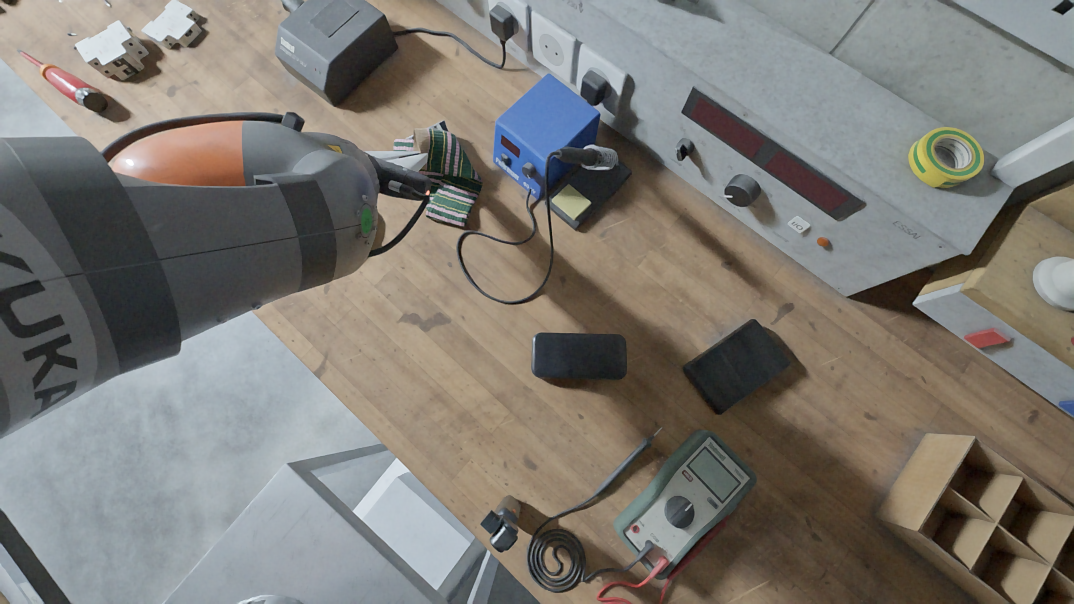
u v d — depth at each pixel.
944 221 0.462
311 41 0.685
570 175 0.697
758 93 0.506
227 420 1.486
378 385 0.618
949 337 0.623
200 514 1.412
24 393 0.177
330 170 0.307
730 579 0.550
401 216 0.683
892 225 0.492
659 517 0.533
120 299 0.200
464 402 0.610
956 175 0.455
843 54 0.511
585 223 0.675
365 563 0.602
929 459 0.554
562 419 0.602
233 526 0.616
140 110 0.740
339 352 0.630
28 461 1.462
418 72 0.751
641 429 0.597
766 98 0.504
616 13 0.538
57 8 0.798
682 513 0.522
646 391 0.610
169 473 1.445
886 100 0.501
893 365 0.614
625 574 0.553
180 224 0.222
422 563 1.079
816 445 0.589
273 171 0.299
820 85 0.507
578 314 0.639
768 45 0.522
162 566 1.376
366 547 0.607
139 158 0.278
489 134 0.718
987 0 0.386
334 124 0.727
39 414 0.194
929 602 0.540
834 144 0.487
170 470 1.448
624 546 0.561
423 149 0.634
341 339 0.635
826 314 0.634
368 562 0.602
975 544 0.506
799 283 0.646
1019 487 0.536
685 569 0.554
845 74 0.510
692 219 0.674
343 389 0.617
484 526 0.452
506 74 0.747
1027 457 0.581
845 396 0.604
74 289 0.185
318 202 0.287
